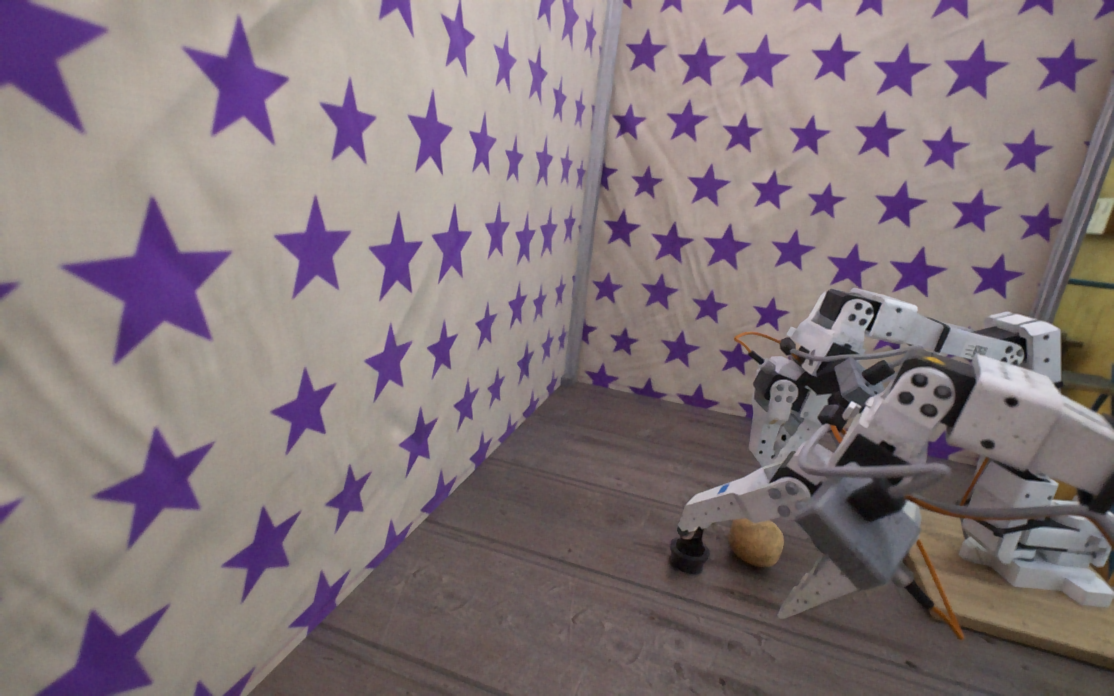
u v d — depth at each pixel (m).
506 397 0.687
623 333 0.914
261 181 0.279
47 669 0.223
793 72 0.752
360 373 0.388
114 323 0.223
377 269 0.385
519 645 0.395
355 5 0.319
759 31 0.754
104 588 0.239
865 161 0.750
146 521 0.252
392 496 0.462
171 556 0.268
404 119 0.383
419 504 0.512
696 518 0.331
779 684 0.387
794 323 0.826
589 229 0.871
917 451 0.236
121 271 0.222
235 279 0.274
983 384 0.223
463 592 0.440
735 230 0.822
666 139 0.823
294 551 0.355
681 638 0.418
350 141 0.335
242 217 0.272
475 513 0.546
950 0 0.682
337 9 0.306
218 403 0.278
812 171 0.773
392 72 0.361
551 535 0.525
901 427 0.240
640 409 0.864
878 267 0.774
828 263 0.793
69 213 0.201
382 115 0.360
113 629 0.246
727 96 0.784
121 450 0.235
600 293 0.910
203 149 0.246
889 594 0.495
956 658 0.429
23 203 0.187
